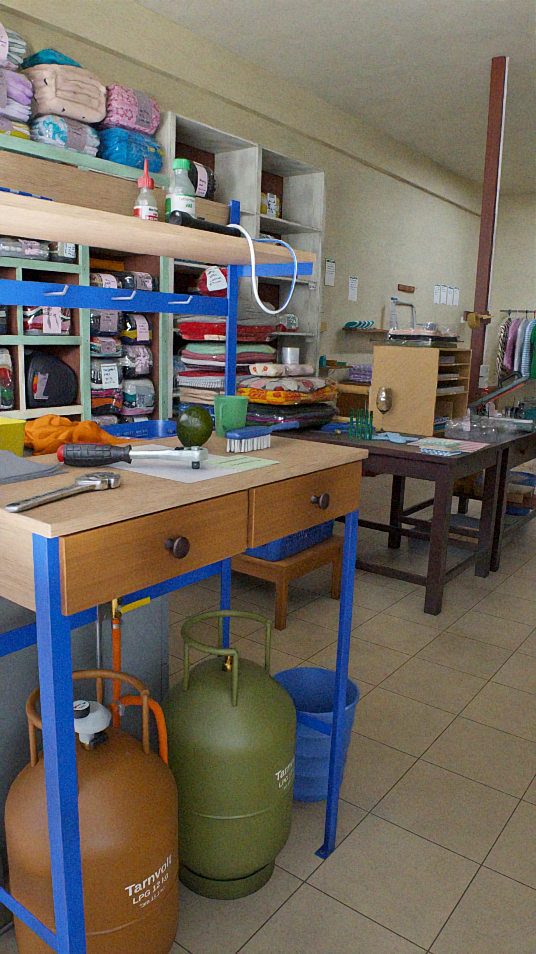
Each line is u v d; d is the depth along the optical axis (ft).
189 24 12.739
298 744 5.599
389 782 6.048
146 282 11.808
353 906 4.659
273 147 15.893
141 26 12.068
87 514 2.727
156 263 12.139
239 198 14.070
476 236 26.619
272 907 4.635
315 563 9.641
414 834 5.391
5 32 9.095
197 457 3.610
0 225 3.234
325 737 5.557
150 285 11.893
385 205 20.509
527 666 8.315
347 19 12.312
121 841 3.440
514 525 12.336
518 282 27.240
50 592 2.670
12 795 3.668
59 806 2.872
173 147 11.802
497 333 28.074
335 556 10.076
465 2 11.406
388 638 9.024
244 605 9.985
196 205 4.600
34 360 10.414
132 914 3.552
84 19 11.111
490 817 5.600
